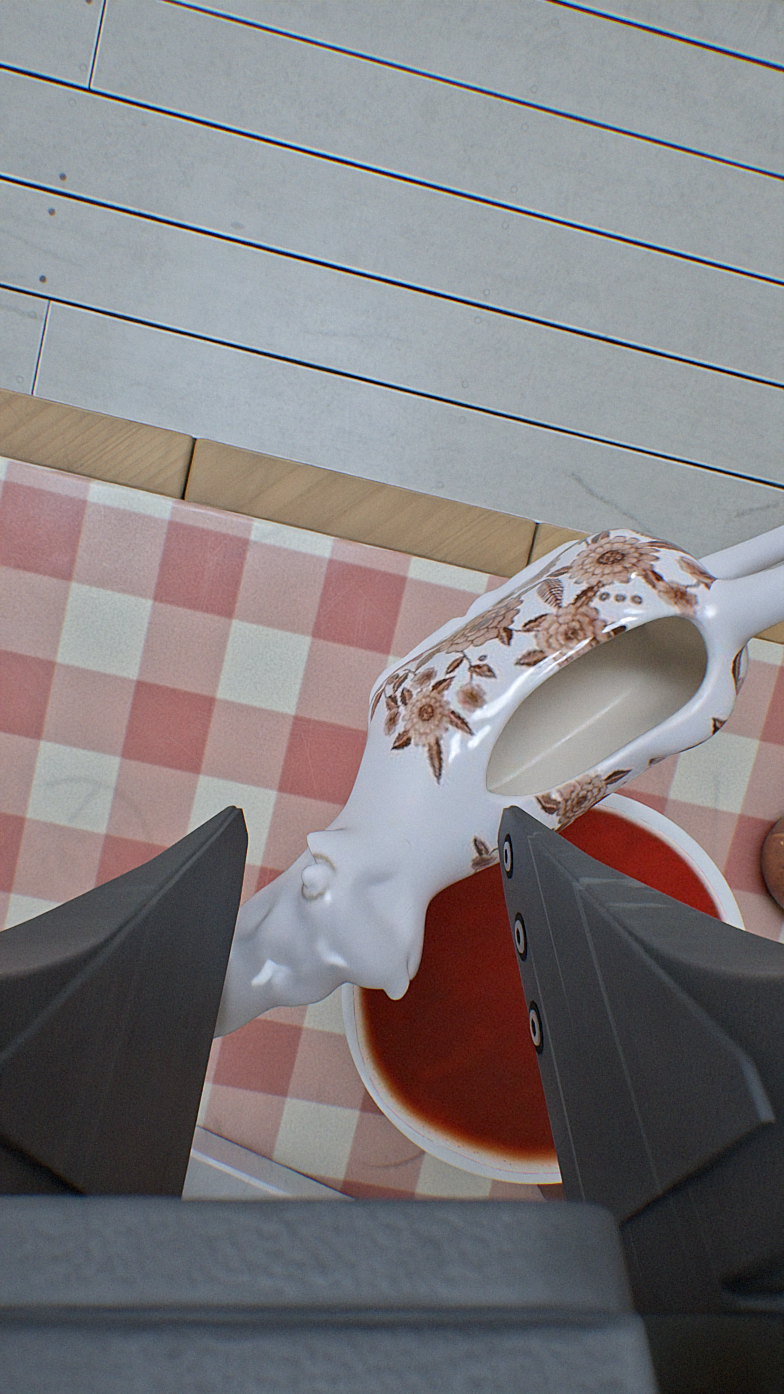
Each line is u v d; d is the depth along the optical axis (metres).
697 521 1.083
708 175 1.039
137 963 0.087
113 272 1.011
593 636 0.151
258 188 1.010
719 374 1.065
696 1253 0.070
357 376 1.040
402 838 0.143
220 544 0.318
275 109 1.002
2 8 0.974
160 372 1.026
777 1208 0.056
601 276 1.044
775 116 1.037
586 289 1.045
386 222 1.023
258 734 0.327
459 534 0.360
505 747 0.199
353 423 1.045
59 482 0.313
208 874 0.119
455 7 1.002
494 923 0.268
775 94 1.034
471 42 1.007
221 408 1.034
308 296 1.026
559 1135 0.112
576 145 1.026
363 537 0.357
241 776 0.328
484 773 0.151
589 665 0.197
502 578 0.328
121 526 0.316
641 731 0.185
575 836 0.266
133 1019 0.087
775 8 1.023
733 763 0.339
